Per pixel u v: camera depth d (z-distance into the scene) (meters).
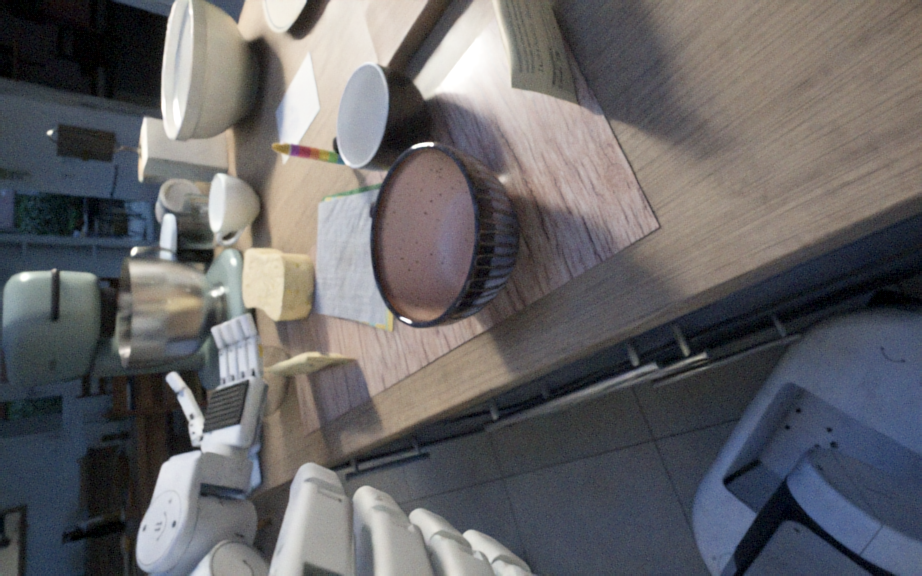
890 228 0.372
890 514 0.467
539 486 1.544
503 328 0.415
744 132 0.274
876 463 0.755
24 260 5.202
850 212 0.237
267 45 0.885
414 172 0.422
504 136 0.418
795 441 0.837
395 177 0.420
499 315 0.418
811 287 0.612
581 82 0.358
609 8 0.343
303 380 0.730
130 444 3.287
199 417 0.661
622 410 1.328
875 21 0.232
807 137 0.252
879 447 0.753
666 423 1.234
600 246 0.343
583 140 0.356
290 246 0.782
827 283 0.599
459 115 0.464
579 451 1.432
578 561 1.427
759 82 0.269
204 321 0.874
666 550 1.227
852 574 0.434
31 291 0.744
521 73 0.329
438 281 0.445
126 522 3.365
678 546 1.204
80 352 0.819
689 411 1.191
